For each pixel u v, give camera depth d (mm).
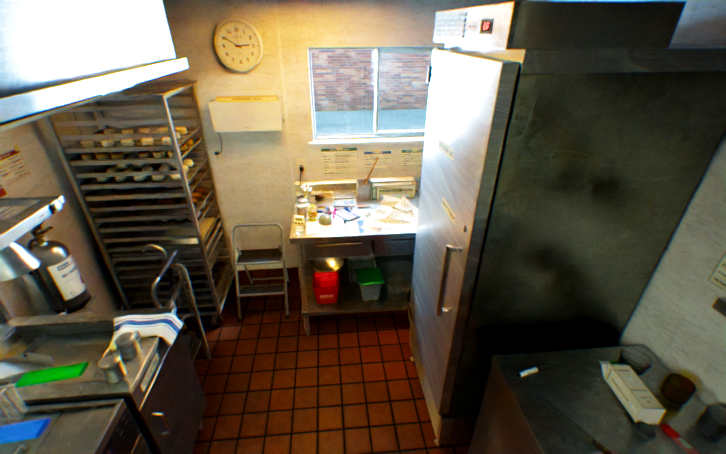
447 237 1488
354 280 2849
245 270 3209
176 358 1673
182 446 1691
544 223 1236
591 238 1287
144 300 2618
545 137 1079
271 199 2892
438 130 1538
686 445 1104
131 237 2552
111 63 867
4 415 1165
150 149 2082
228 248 3008
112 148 2060
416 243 2030
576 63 979
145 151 2181
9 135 1794
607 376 1313
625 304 1475
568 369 1372
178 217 2312
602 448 1098
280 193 2873
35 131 1956
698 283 1261
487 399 1511
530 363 1397
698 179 1202
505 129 1060
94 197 2196
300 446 2002
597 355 1429
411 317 2231
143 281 2840
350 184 2834
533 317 1465
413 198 2753
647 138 1110
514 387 1304
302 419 2140
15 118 549
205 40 2298
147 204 2411
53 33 683
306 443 2016
